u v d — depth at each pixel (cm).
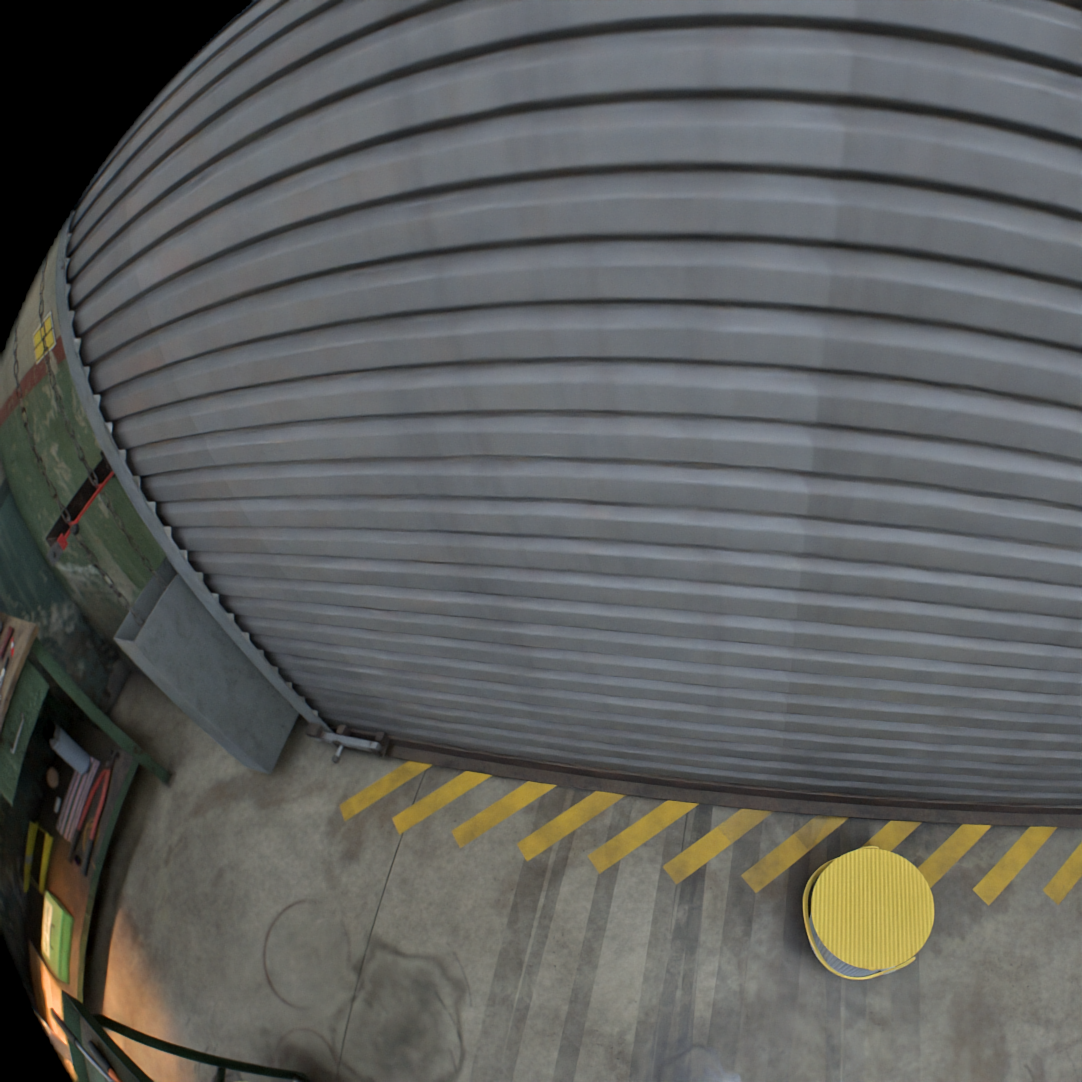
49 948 69.6
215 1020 102.8
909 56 38.3
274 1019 108.6
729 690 121.7
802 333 62.3
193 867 128.3
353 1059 107.7
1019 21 33.3
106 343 53.3
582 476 80.4
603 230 53.5
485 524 88.4
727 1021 125.3
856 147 45.8
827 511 82.5
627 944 134.8
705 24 37.4
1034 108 40.1
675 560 92.4
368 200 48.1
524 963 129.4
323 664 128.7
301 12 23.7
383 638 116.6
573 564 94.5
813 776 148.0
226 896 125.7
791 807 157.6
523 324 62.5
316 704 146.9
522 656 116.7
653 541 89.4
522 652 116.3
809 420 71.2
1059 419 67.8
